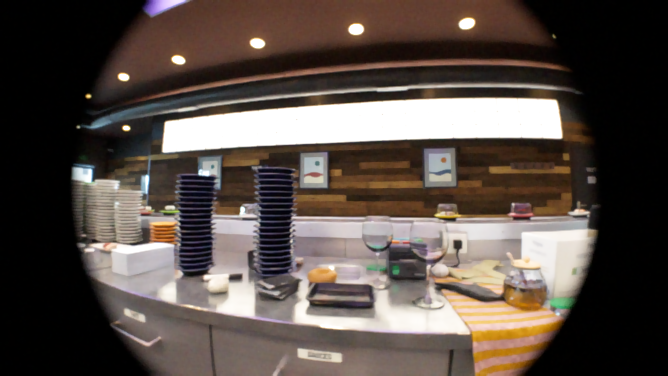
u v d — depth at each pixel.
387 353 0.465
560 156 3.021
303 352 0.495
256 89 3.158
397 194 3.411
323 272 0.789
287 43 2.568
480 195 3.207
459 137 3.232
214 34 2.329
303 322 0.494
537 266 0.488
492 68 2.629
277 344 0.507
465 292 0.601
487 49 2.529
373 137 3.466
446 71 2.724
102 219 1.156
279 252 0.746
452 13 2.029
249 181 3.828
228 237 1.225
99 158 5.825
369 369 0.468
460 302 0.566
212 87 3.322
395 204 3.408
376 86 2.951
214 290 0.623
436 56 2.767
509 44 2.374
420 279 0.775
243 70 3.106
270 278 0.683
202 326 0.543
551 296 0.516
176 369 0.552
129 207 1.200
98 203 1.132
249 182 3.826
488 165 3.213
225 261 0.996
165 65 2.813
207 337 0.539
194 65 2.892
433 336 0.441
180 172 4.084
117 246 1.120
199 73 3.103
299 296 0.639
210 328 0.547
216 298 0.600
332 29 2.346
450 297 0.602
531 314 0.457
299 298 0.625
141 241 1.333
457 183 3.246
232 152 3.920
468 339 0.428
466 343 0.428
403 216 3.377
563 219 1.083
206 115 3.973
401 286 0.714
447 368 0.441
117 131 5.406
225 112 3.906
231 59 2.828
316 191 3.619
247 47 2.605
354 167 3.546
